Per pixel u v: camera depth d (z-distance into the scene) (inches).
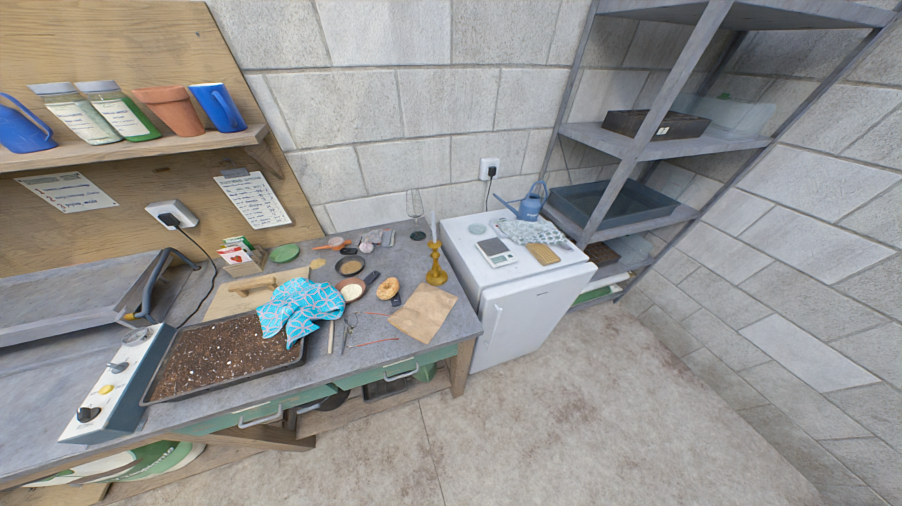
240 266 31.01
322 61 23.82
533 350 58.43
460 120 32.88
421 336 25.56
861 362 33.92
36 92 16.79
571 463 44.80
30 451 17.70
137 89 19.01
